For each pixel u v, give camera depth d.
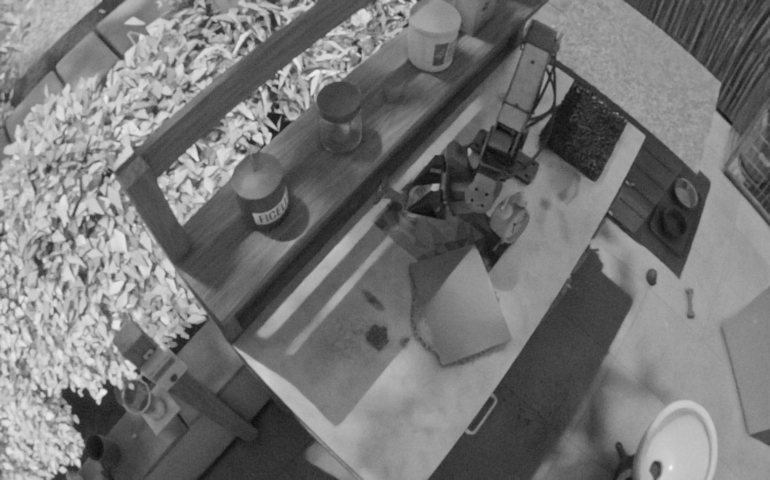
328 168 0.831
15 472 1.233
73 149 1.191
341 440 1.000
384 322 1.116
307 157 0.840
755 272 2.122
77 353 1.383
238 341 1.087
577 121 1.354
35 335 1.249
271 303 1.129
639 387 1.875
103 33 1.704
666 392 1.858
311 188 0.813
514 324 1.119
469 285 1.126
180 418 1.329
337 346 1.090
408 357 1.082
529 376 1.906
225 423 1.422
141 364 0.865
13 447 1.231
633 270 2.118
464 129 1.361
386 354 1.084
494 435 1.804
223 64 1.358
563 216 1.248
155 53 1.370
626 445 1.766
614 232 2.203
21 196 1.115
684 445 1.490
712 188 2.356
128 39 1.661
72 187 1.178
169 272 1.561
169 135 0.622
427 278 1.132
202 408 1.219
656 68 1.855
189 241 0.751
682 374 1.891
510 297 1.148
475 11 0.931
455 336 1.074
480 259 1.155
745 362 1.770
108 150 1.211
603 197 1.278
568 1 2.213
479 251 1.197
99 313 1.498
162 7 1.742
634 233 2.205
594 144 1.316
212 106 0.661
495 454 1.771
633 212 2.070
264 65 0.700
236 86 0.678
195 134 0.665
